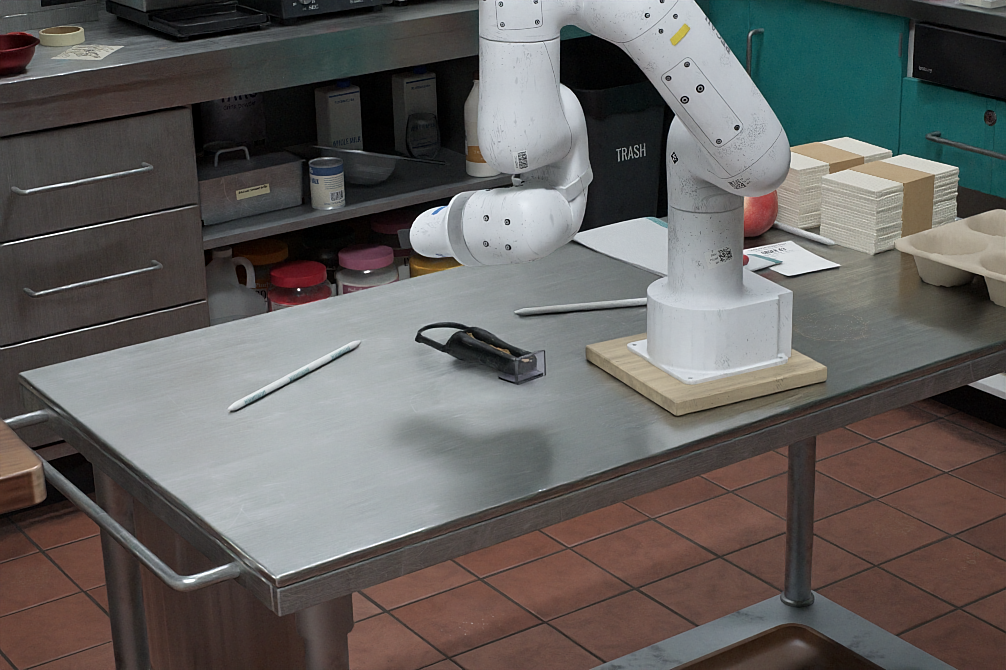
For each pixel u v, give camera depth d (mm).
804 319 2178
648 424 1903
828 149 2554
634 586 3466
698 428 1890
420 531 1692
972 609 3349
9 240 3570
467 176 4261
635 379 1981
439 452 1851
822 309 2209
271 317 2232
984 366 2091
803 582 2834
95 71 3565
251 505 1749
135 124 3652
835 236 2437
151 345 2154
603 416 1925
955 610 3351
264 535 1690
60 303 3665
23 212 3569
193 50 3698
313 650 1722
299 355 2111
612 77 4684
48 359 3683
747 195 1856
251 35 3823
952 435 4068
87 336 3718
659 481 1847
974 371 2083
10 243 3571
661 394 1937
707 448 1874
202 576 1660
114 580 2147
